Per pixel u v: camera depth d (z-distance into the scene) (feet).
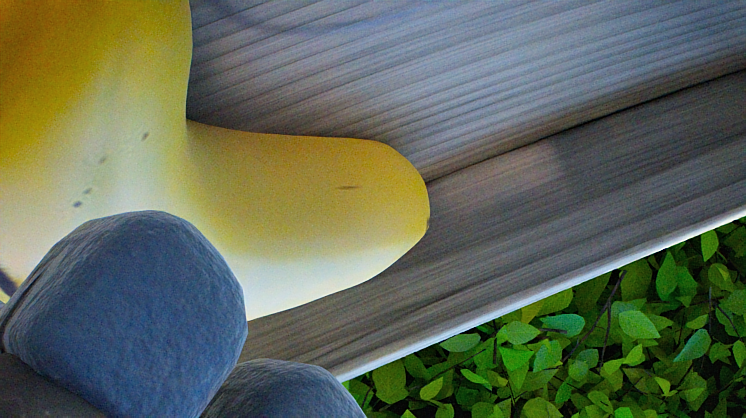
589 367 3.657
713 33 0.766
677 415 3.812
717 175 0.907
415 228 0.679
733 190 0.907
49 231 0.312
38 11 0.240
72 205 0.304
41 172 0.282
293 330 0.867
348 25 0.500
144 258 0.209
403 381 3.692
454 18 0.545
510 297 0.883
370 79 0.590
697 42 0.776
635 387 3.890
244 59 0.489
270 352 0.864
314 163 0.568
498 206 0.889
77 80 0.259
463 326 0.887
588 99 0.830
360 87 0.596
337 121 0.641
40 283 0.217
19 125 0.262
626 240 0.895
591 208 0.895
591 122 0.905
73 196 0.300
